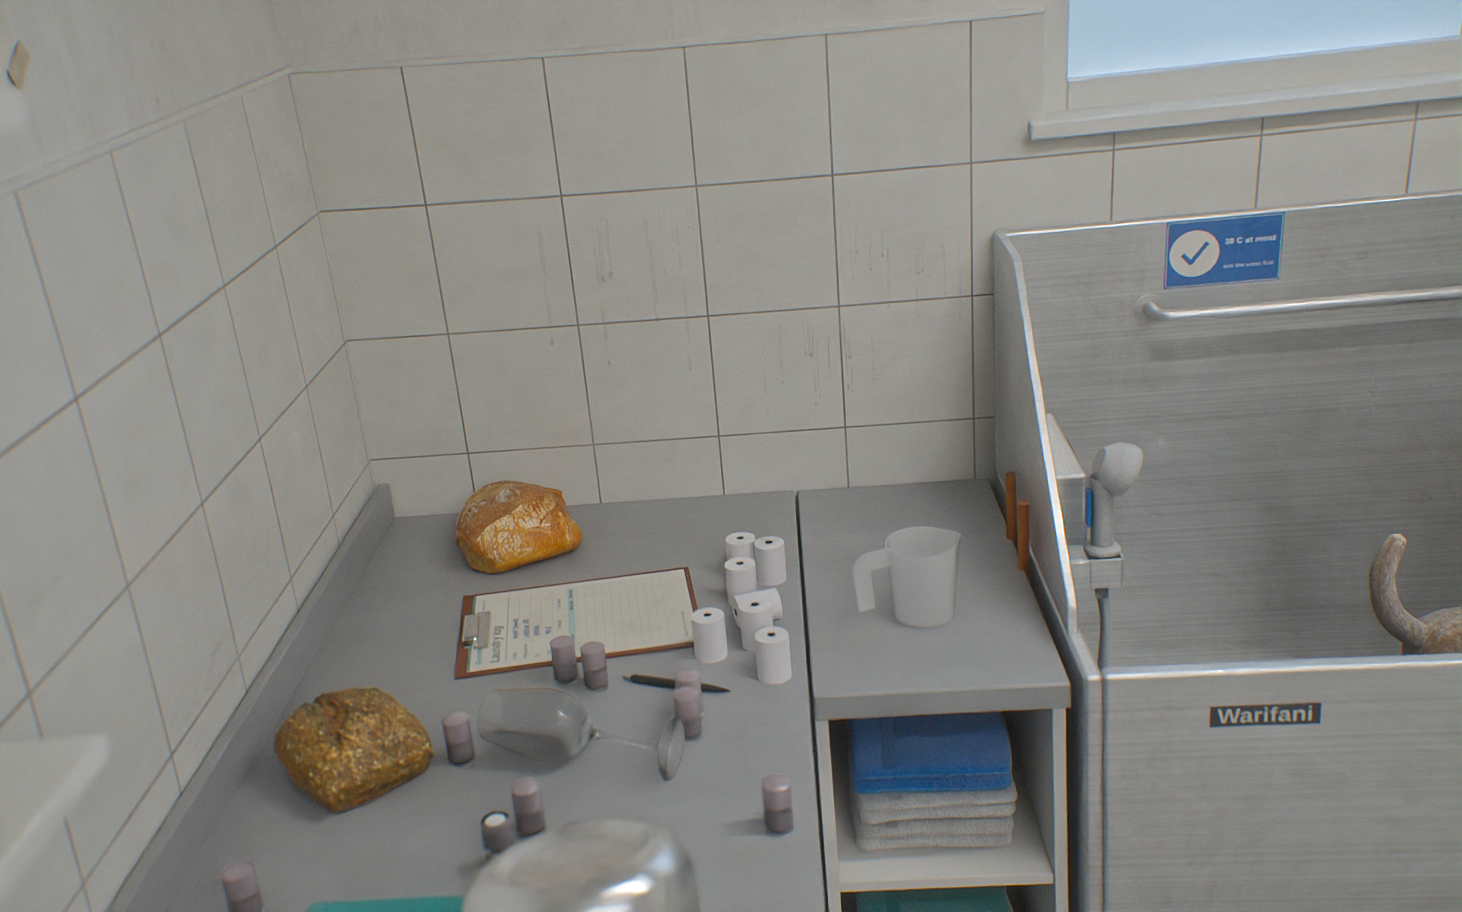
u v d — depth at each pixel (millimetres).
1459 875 1762
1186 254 2112
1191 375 2182
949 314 2183
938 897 2014
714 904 1390
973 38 2032
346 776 1566
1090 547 1791
